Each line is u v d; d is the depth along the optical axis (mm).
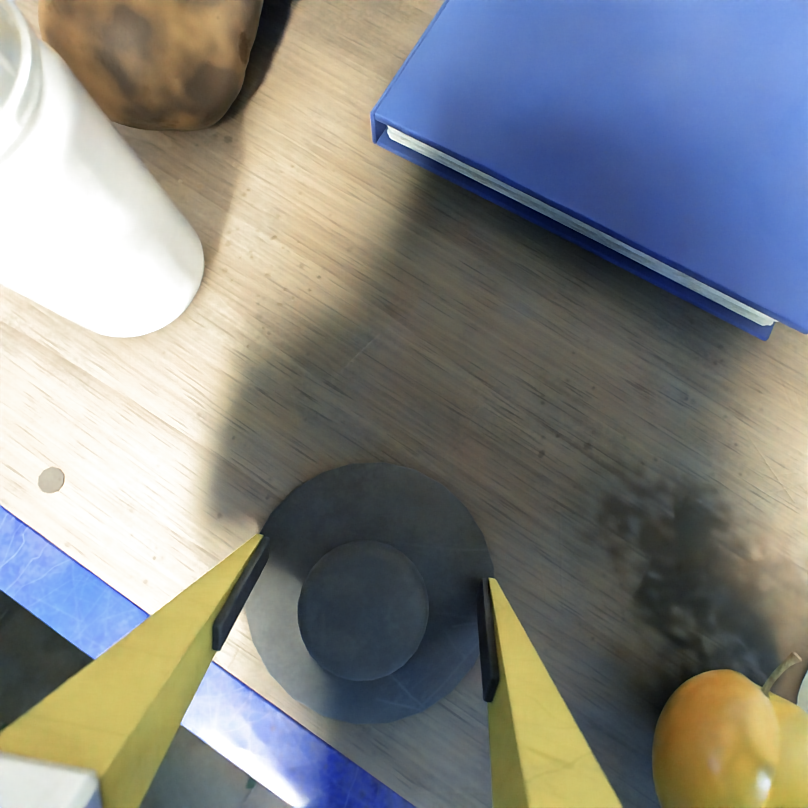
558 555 143
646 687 136
